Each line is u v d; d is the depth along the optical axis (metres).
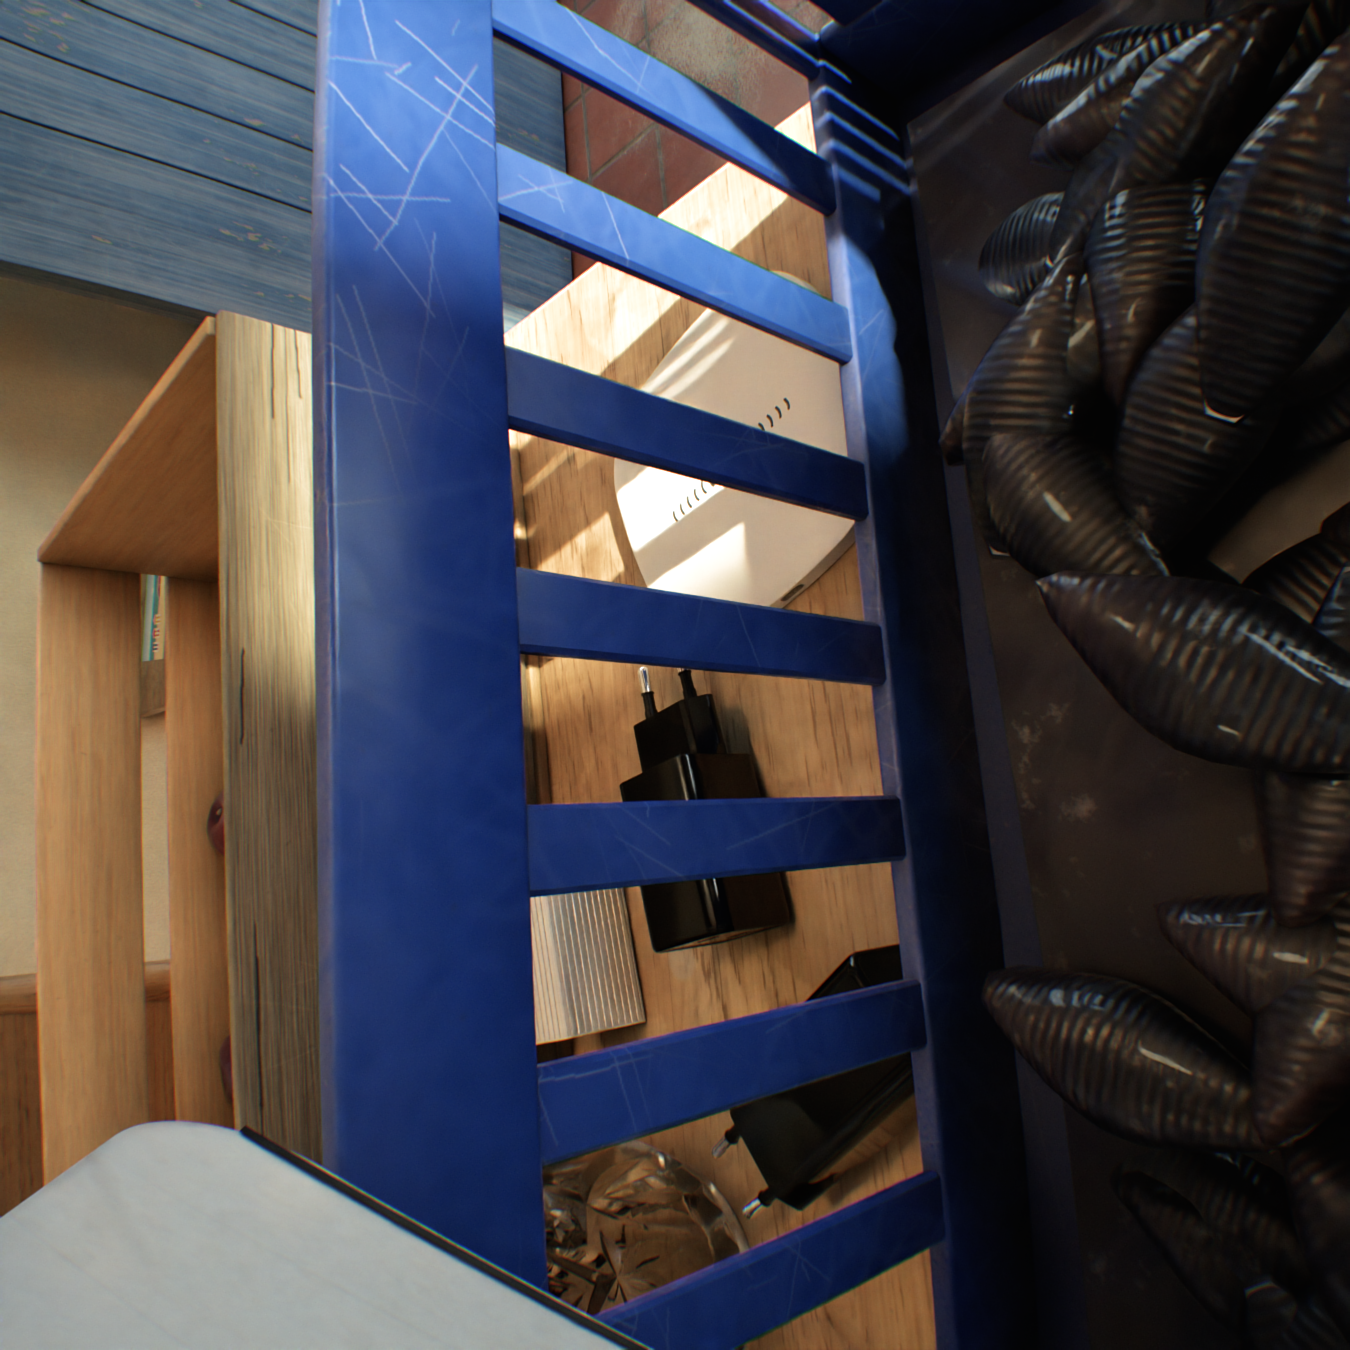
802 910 0.296
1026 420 0.199
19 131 1.143
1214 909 0.170
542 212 0.186
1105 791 0.206
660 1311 0.162
